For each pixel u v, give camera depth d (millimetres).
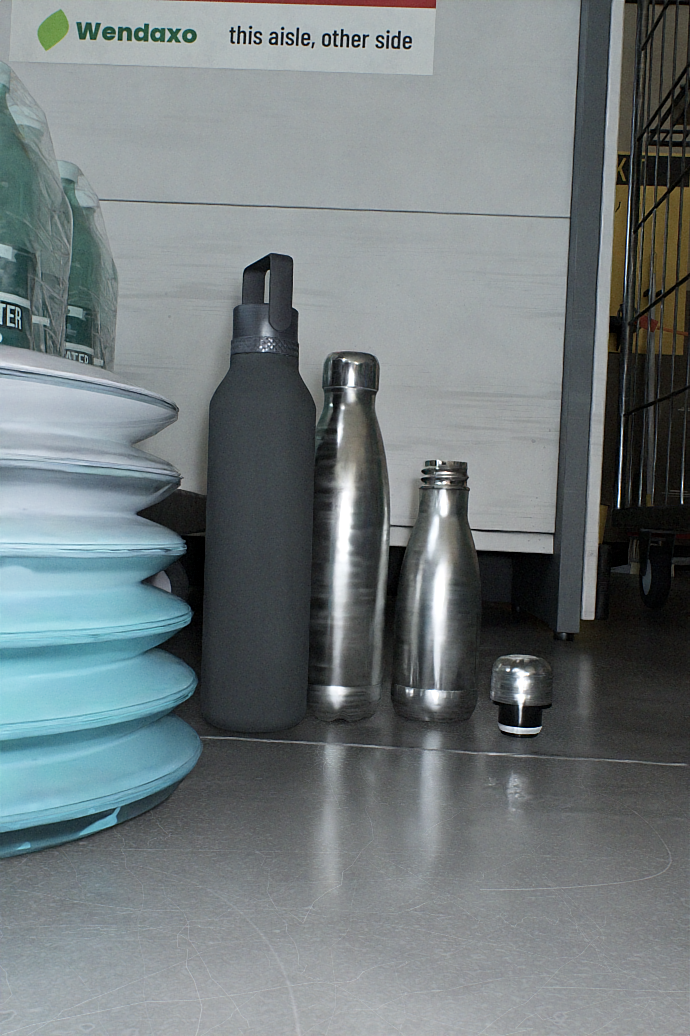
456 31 1331
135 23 1346
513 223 1328
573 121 1325
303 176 1338
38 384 387
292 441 648
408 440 1332
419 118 1332
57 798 388
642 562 1967
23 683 398
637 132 2043
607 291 1279
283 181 1339
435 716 714
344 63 1335
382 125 1334
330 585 690
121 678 435
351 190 1336
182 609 482
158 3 1345
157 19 1345
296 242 1338
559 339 1325
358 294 1335
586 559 1280
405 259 1333
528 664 673
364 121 1335
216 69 1343
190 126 1344
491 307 1328
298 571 655
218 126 1342
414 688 717
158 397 456
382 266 1334
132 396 430
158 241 1345
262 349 654
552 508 1325
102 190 1348
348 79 1336
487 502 1328
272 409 642
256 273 697
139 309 1346
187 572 1763
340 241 1336
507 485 1327
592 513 1279
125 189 1347
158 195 1345
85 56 1348
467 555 724
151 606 448
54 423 415
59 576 402
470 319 1329
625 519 1939
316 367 1337
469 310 1329
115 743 445
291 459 648
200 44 1343
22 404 393
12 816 372
